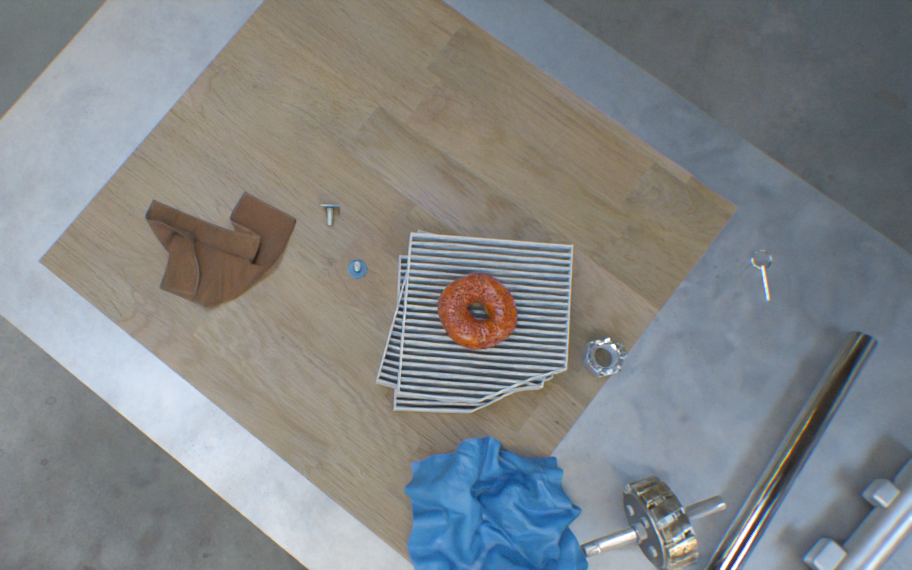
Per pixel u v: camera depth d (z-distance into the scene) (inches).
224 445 39.17
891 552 35.81
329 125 41.46
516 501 36.78
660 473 38.38
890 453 38.22
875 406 38.57
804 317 39.32
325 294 40.11
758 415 38.66
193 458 39.12
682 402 38.86
